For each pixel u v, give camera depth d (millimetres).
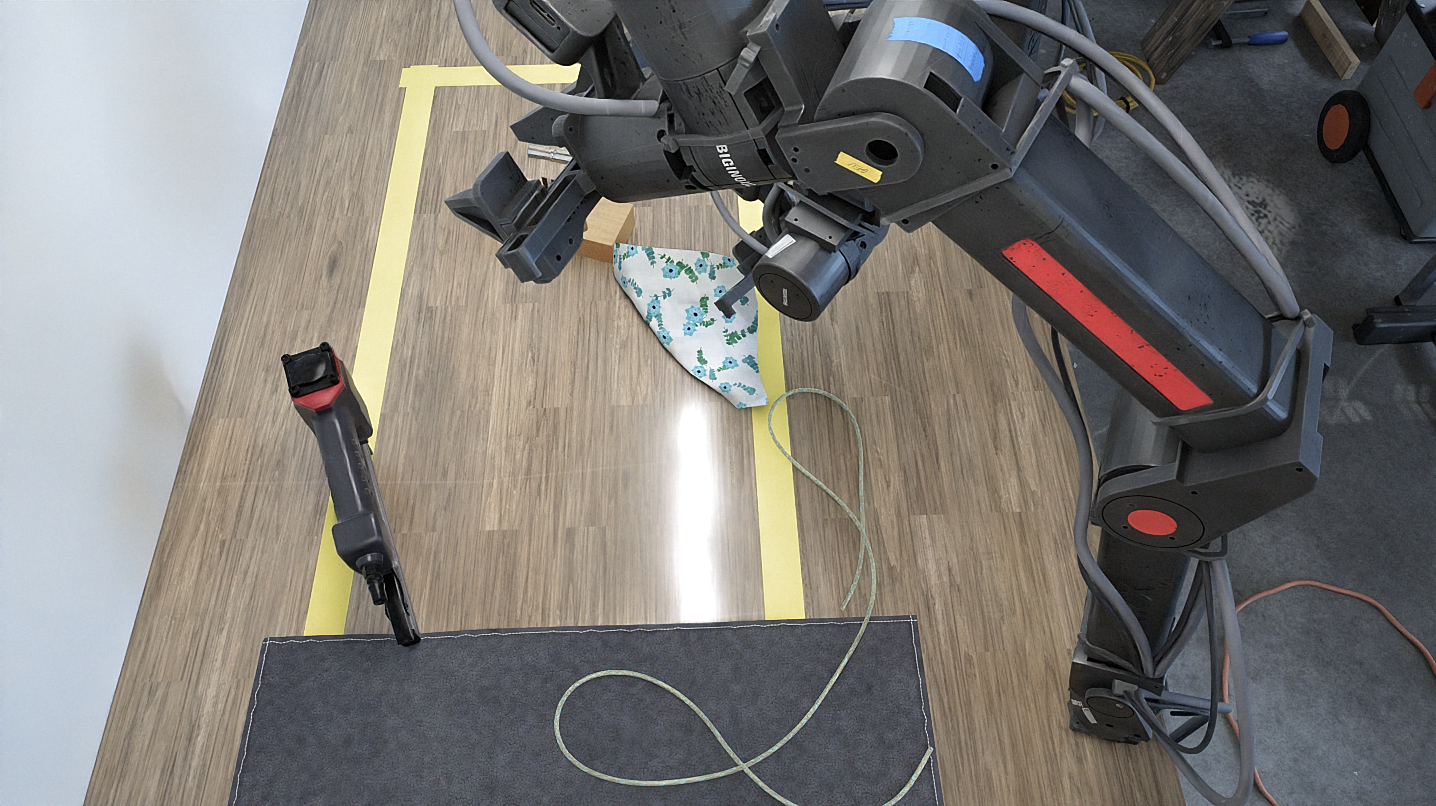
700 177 465
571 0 438
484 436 974
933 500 934
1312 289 2130
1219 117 2402
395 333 1039
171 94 969
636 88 471
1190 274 447
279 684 845
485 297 1062
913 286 1065
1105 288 428
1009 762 811
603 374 1010
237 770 809
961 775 806
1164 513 513
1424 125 2048
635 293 1031
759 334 1034
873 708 830
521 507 933
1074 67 418
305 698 838
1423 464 1910
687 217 1118
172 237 962
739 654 855
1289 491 463
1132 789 799
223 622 878
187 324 984
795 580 893
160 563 907
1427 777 1615
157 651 865
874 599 880
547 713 830
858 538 914
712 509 931
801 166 422
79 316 816
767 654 855
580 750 815
